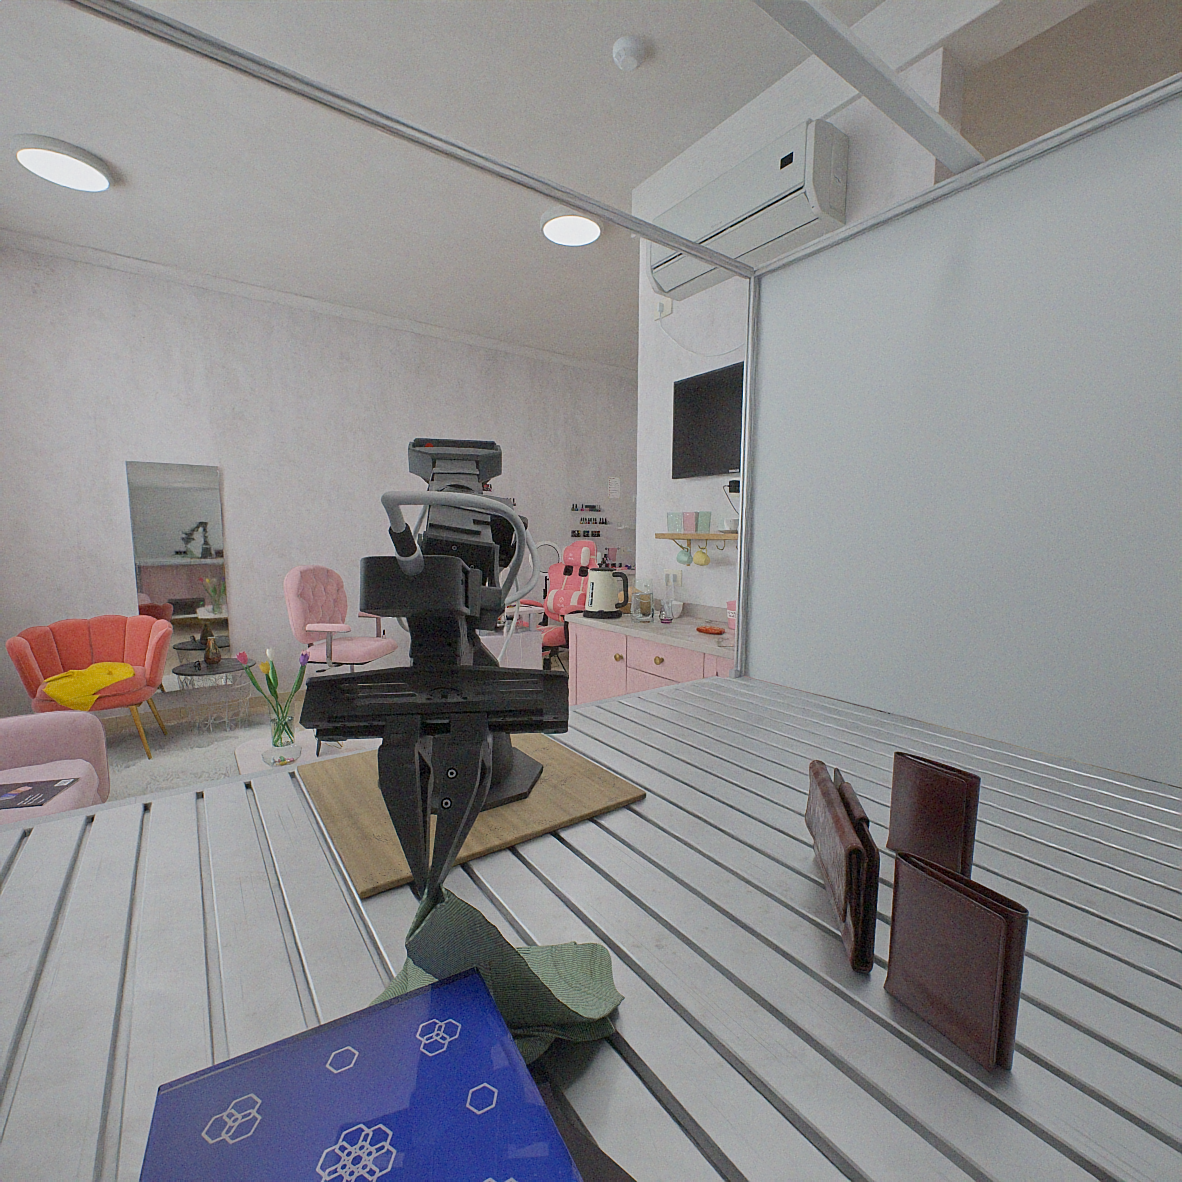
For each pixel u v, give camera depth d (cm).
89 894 54.2
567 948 45.1
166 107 222.0
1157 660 79.5
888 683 110.3
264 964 45.5
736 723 103.9
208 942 49.6
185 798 73.7
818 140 180.5
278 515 407.9
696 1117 33.8
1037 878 57.5
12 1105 34.3
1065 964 46.0
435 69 203.1
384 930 49.5
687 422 249.6
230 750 321.2
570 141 240.2
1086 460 84.3
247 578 400.2
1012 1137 32.7
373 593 25.9
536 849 62.3
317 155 249.9
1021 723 93.0
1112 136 79.9
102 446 348.7
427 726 34.4
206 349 374.4
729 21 183.5
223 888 55.2
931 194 97.1
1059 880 57.1
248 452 393.6
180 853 61.2
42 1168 30.9
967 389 96.3
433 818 67.1
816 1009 41.5
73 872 59.7
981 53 169.1
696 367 251.4
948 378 98.5
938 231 98.3
